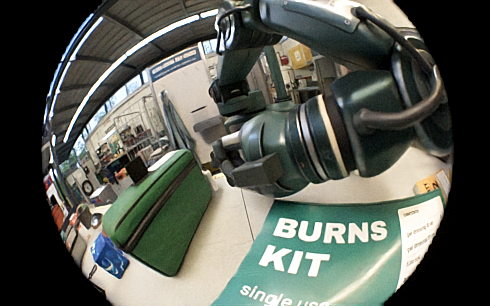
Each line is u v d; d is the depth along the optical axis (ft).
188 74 3.942
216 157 0.500
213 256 0.436
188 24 6.484
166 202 0.445
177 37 7.819
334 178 0.212
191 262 0.407
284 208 0.355
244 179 0.275
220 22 0.371
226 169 0.489
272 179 0.235
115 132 9.963
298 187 0.309
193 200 0.615
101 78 4.232
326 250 0.194
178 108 4.322
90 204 6.742
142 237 0.275
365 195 0.449
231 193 0.829
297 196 0.646
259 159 0.279
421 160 0.287
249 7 0.248
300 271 0.173
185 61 3.720
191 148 4.596
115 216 0.228
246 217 0.620
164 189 0.455
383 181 0.441
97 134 9.104
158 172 0.475
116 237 0.180
